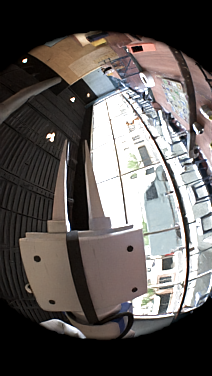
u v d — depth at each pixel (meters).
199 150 1.724
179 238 4.137
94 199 0.101
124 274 0.071
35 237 0.075
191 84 0.162
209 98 0.131
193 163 0.634
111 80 5.414
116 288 0.063
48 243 0.067
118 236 0.084
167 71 0.235
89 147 4.479
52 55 1.566
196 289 1.340
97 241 0.078
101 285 0.063
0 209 1.503
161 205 5.431
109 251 0.077
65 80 3.417
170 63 0.152
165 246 4.400
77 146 4.969
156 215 5.380
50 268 0.059
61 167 0.106
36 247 0.063
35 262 0.057
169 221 4.842
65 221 0.084
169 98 0.452
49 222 0.080
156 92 0.590
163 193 5.611
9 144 1.945
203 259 1.802
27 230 1.962
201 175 1.788
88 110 6.947
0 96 1.239
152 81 0.472
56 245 0.069
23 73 1.798
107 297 0.057
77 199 3.625
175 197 1.815
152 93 0.678
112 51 1.869
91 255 0.072
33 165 2.670
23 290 0.986
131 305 0.058
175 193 1.753
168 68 0.203
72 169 4.191
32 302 0.886
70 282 0.058
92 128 5.262
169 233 4.583
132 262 0.077
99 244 0.078
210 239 0.374
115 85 5.840
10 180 1.867
